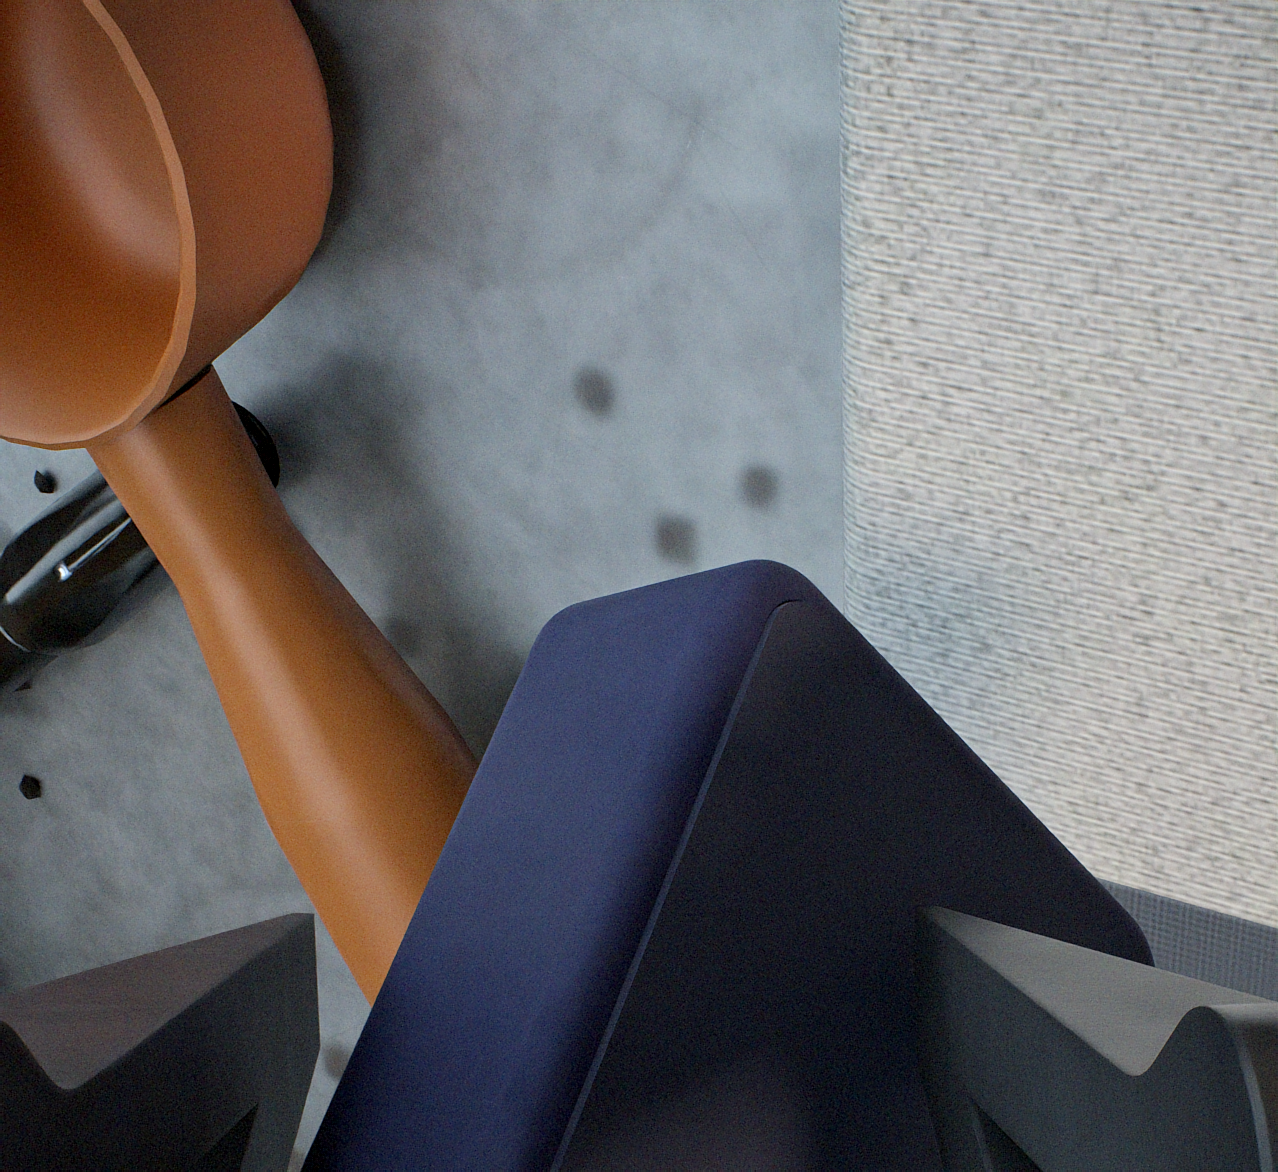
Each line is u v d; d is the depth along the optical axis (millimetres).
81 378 318
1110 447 262
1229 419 254
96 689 381
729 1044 181
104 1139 144
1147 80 244
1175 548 263
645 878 178
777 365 296
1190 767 273
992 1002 172
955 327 266
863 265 269
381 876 324
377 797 321
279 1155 184
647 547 317
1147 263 252
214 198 286
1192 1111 131
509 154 303
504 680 339
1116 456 262
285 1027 185
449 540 333
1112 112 247
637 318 304
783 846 187
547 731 192
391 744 321
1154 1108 137
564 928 177
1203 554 262
